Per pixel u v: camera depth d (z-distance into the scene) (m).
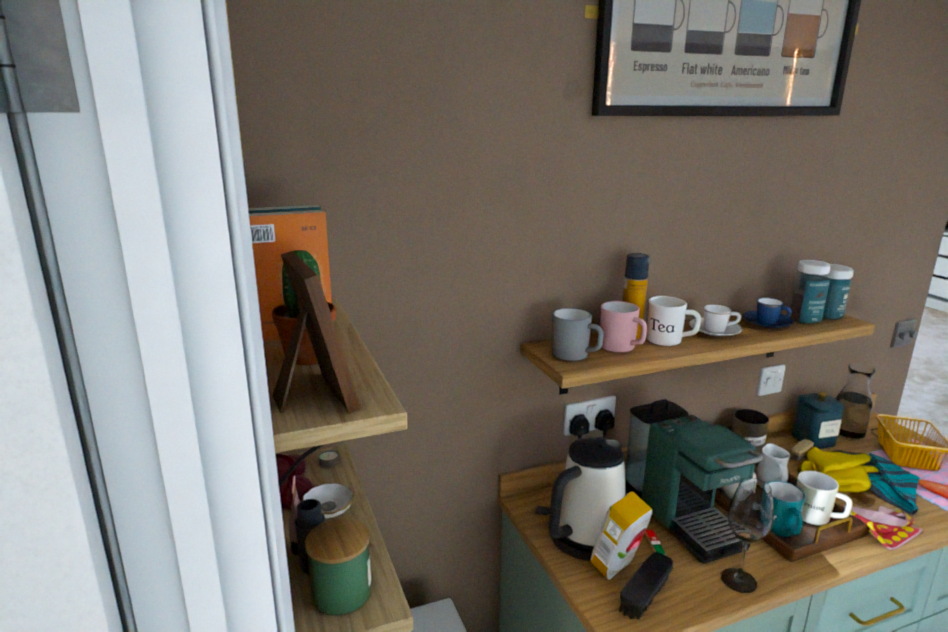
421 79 1.197
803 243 1.701
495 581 1.667
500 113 1.275
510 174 1.324
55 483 0.478
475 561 1.620
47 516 0.484
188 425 0.539
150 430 0.541
